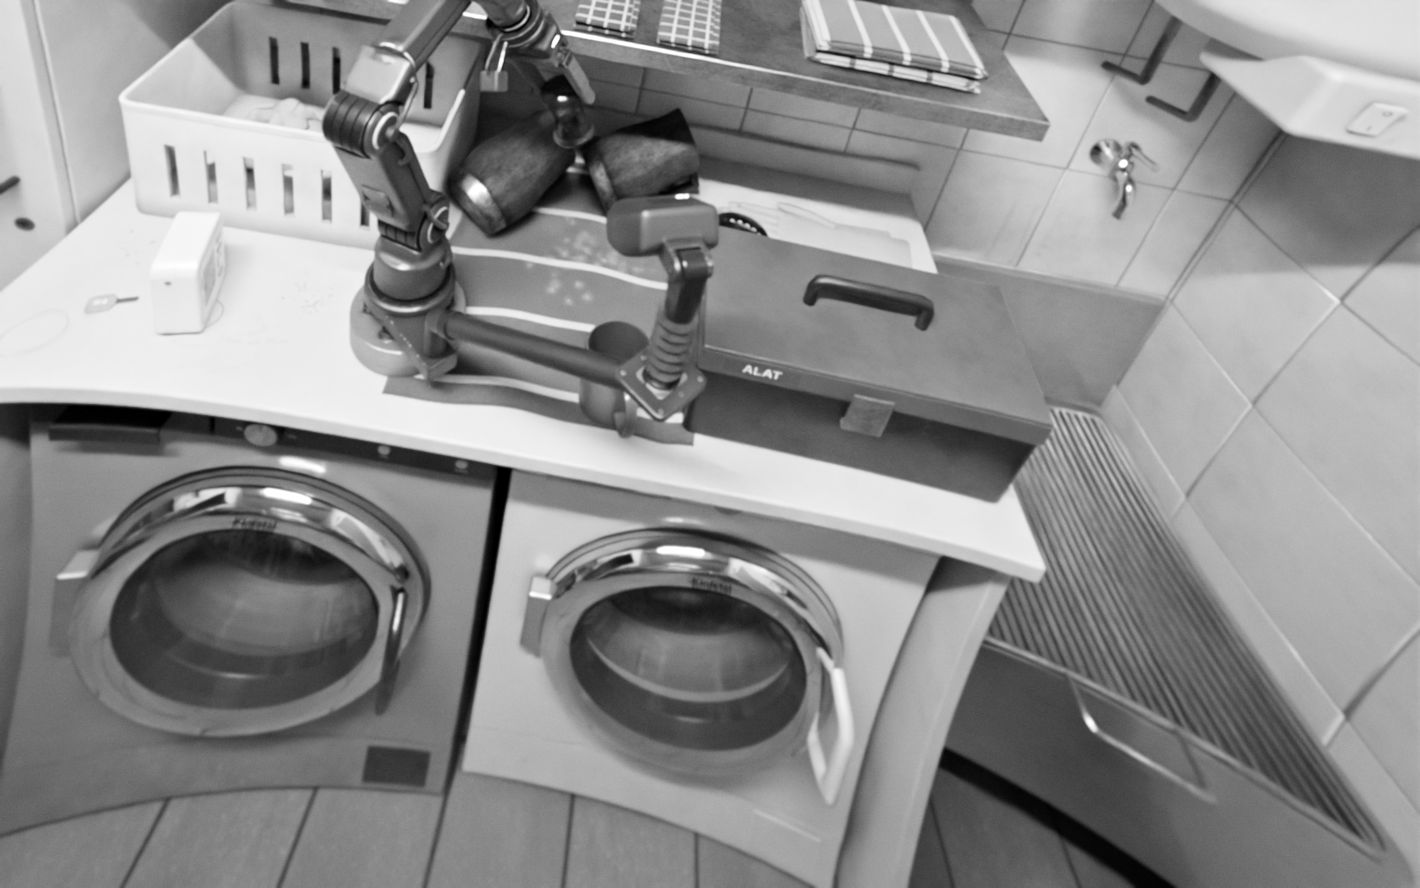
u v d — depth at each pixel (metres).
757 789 1.355
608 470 0.941
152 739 1.340
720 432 0.989
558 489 1.059
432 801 1.402
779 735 1.223
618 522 1.129
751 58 1.049
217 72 1.336
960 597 1.078
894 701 1.240
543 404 1.001
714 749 1.255
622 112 1.498
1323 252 1.325
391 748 1.356
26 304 1.019
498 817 1.399
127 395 0.941
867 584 1.140
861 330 0.986
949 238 1.582
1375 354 1.257
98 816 1.401
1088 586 1.382
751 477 0.963
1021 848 1.532
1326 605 1.332
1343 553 1.305
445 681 1.287
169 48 1.278
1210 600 1.427
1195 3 0.997
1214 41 1.062
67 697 1.296
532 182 1.204
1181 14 1.042
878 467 0.984
